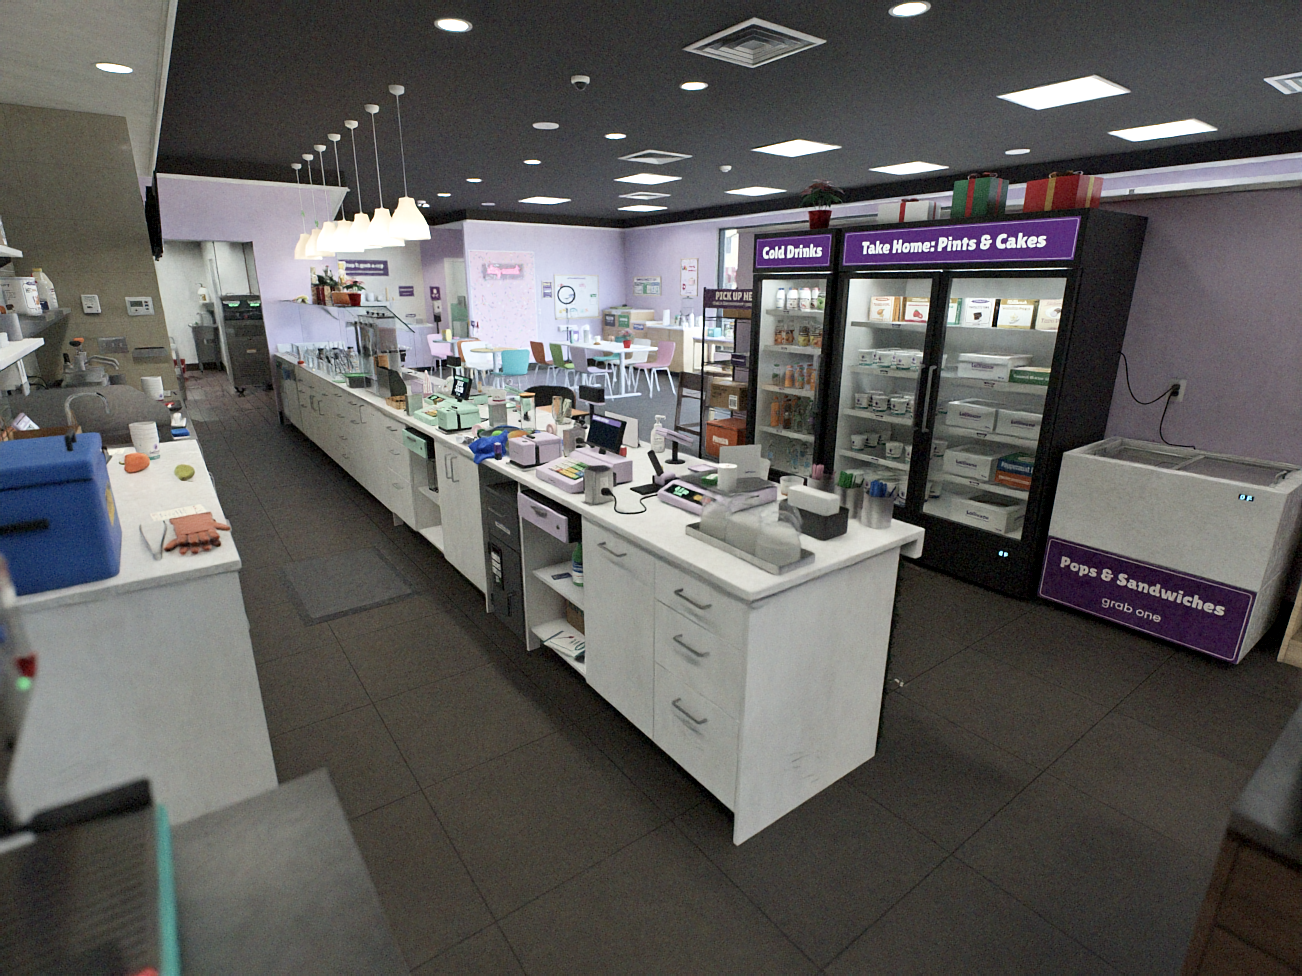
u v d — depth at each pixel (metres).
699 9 3.193
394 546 4.325
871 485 2.179
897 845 2.015
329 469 6.130
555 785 2.258
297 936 0.779
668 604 2.096
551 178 8.272
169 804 1.902
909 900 1.834
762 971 1.644
